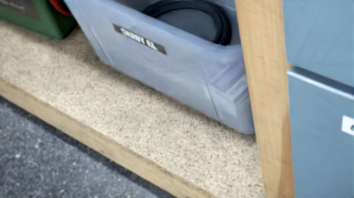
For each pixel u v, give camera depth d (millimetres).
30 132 1000
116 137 734
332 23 286
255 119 453
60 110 783
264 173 522
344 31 285
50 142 978
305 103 357
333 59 307
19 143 986
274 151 475
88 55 853
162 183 747
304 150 404
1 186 926
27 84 828
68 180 916
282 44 356
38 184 919
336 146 373
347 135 355
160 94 776
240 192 651
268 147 476
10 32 920
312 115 362
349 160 377
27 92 819
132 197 876
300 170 432
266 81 400
